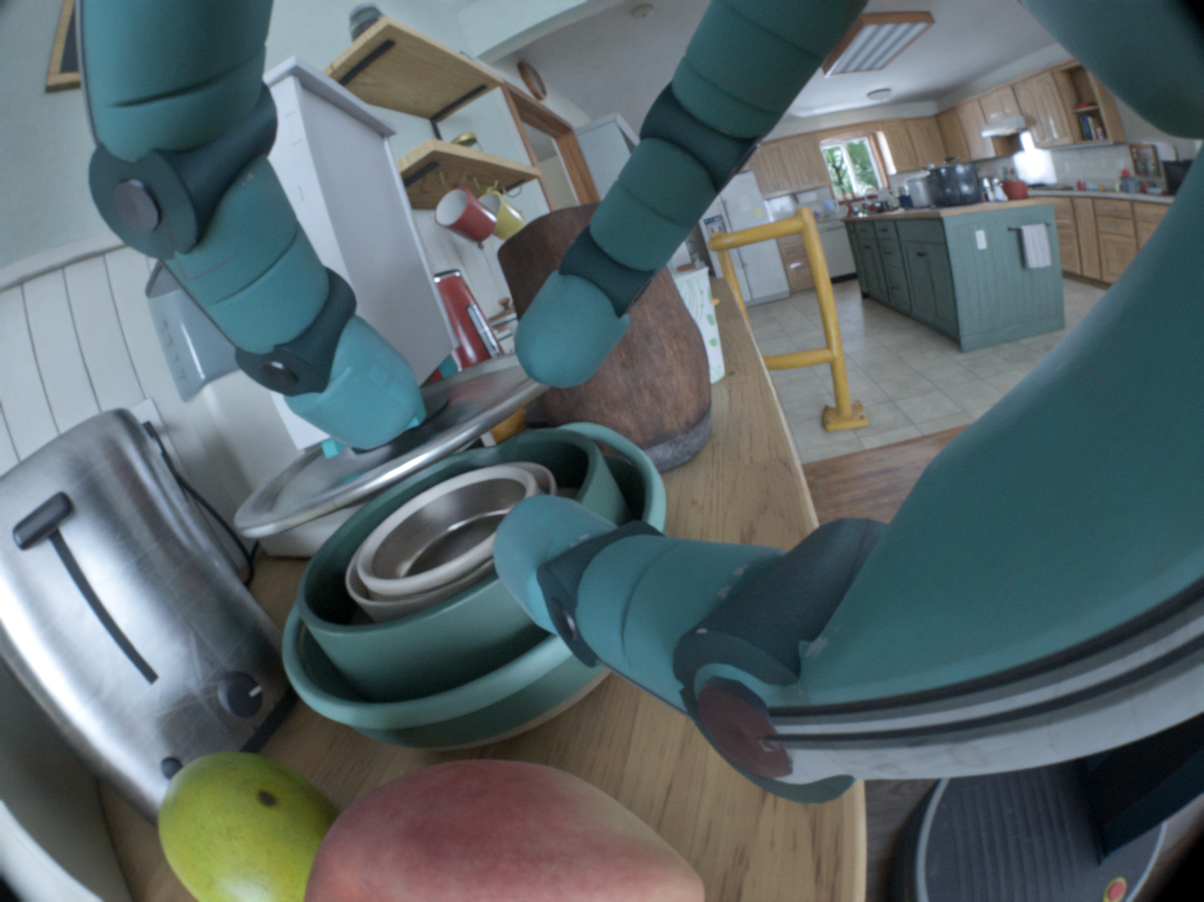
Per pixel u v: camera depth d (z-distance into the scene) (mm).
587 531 63
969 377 1745
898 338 2602
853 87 3200
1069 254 2005
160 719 92
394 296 148
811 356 1865
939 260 1974
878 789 531
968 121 2908
